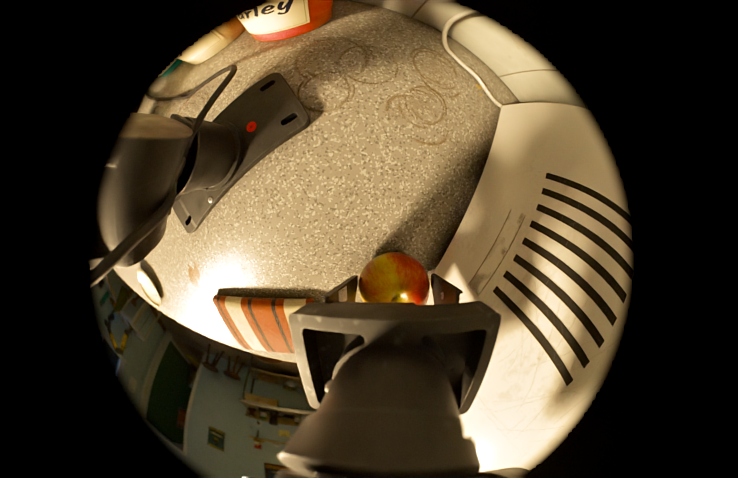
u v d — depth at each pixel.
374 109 0.111
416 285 0.139
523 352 0.066
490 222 0.125
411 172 0.146
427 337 0.071
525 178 0.086
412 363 0.050
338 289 0.113
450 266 0.167
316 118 0.109
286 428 1.318
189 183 0.062
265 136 0.100
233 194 0.127
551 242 0.064
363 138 0.125
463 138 0.130
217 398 1.157
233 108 0.076
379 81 0.095
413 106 0.111
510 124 0.088
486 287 0.118
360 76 0.090
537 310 0.067
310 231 0.161
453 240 0.171
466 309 0.063
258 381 1.793
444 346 0.071
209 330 0.212
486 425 0.057
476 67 0.072
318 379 0.080
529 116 0.060
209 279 0.165
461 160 0.143
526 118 0.065
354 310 0.075
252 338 0.202
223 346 1.600
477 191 0.144
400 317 0.064
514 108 0.074
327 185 0.142
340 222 0.161
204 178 0.075
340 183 0.143
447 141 0.131
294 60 0.068
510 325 0.085
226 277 0.168
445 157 0.140
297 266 0.177
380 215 0.164
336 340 0.082
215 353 1.692
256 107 0.083
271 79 0.071
